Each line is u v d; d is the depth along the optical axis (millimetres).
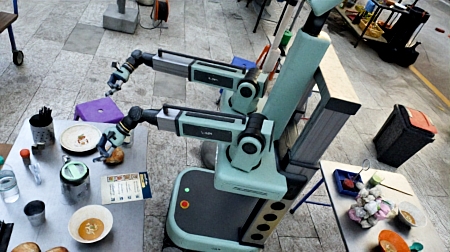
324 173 1747
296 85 1124
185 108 1132
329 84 1004
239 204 1749
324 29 5203
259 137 1040
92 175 1351
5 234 1078
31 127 1325
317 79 1079
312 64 1064
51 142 1410
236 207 1728
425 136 2504
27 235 1100
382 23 5352
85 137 1489
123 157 1444
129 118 1202
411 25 4699
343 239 1455
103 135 1211
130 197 1315
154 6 3575
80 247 1115
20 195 1202
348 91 1002
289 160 1160
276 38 1684
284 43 2929
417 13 4536
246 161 1094
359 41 4835
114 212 1249
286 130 1376
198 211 1646
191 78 1426
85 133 1507
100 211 1188
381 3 4499
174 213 1601
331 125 1029
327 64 1119
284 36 2882
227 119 1114
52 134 1392
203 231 1567
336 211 1558
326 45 1014
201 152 2291
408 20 4660
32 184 1249
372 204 1427
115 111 2004
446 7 9899
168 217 1591
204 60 1386
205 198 1720
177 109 1142
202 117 1127
